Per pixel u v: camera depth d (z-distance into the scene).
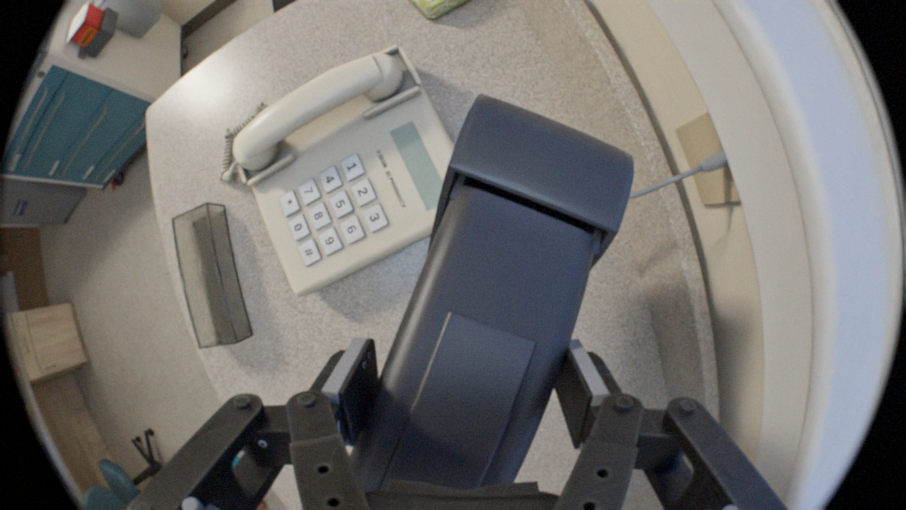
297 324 0.375
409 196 0.326
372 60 0.284
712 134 0.200
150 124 0.379
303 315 0.374
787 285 0.150
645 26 0.219
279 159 0.330
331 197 0.326
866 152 0.088
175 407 1.361
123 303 1.361
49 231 1.411
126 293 1.357
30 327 0.851
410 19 0.360
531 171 0.121
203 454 0.056
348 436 0.094
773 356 0.172
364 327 0.372
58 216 1.228
